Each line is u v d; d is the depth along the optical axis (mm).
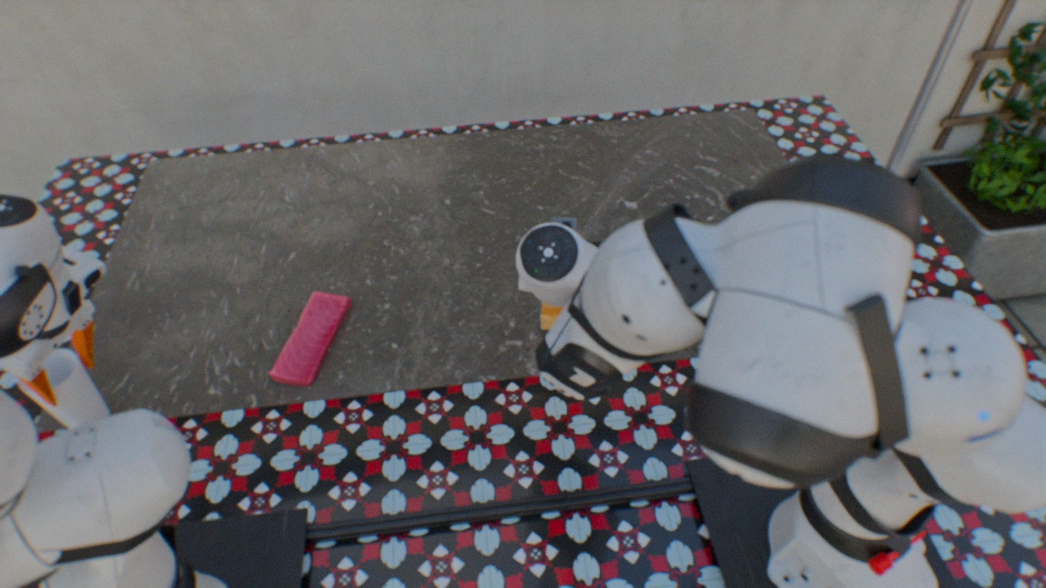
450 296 1281
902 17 1996
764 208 445
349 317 1248
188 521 985
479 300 1273
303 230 1418
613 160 1570
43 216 779
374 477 1028
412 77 1891
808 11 1936
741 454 408
